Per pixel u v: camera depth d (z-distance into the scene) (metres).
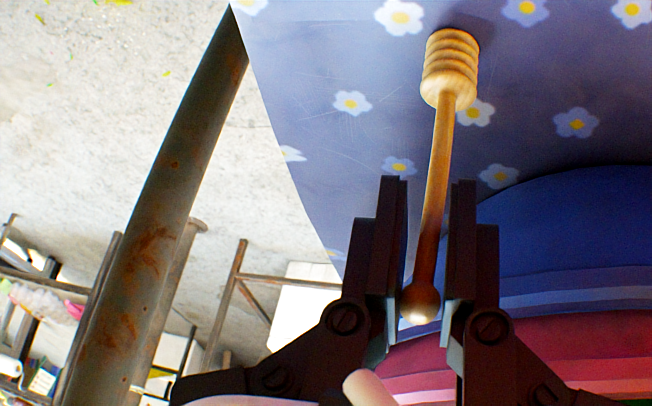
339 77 0.252
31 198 2.309
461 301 0.139
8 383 2.027
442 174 0.188
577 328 0.189
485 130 0.258
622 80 0.211
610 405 0.124
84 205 2.232
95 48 1.435
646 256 0.190
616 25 0.191
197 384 0.143
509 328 0.134
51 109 1.715
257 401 0.117
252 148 1.664
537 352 0.191
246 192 1.869
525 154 0.265
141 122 1.673
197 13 1.271
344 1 0.216
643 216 0.206
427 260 0.173
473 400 0.124
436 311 0.166
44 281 2.274
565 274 0.183
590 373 0.160
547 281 0.185
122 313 0.444
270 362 0.142
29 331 2.670
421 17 0.214
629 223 0.205
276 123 0.291
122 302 0.448
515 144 0.261
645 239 0.196
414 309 0.164
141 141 1.757
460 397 0.147
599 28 0.194
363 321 0.143
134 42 1.390
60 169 2.030
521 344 0.136
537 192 0.254
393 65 0.239
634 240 0.197
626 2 0.181
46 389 5.607
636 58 0.200
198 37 1.336
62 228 2.490
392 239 0.152
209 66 0.576
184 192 0.512
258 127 1.578
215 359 3.678
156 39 1.367
